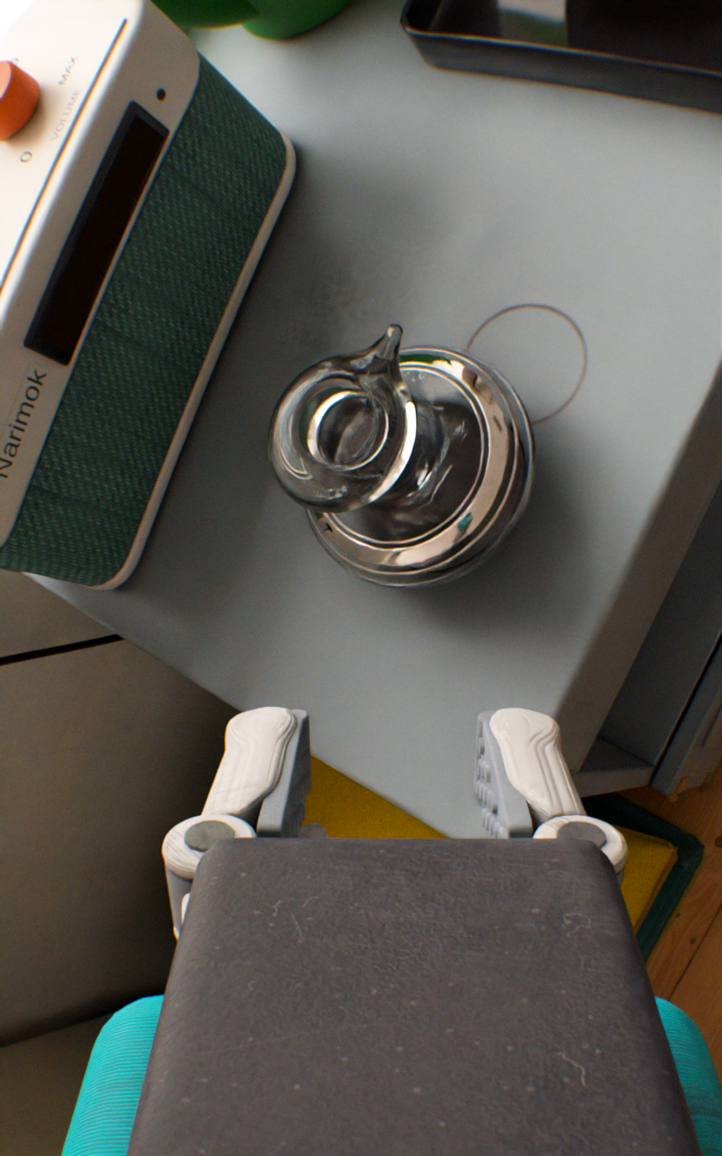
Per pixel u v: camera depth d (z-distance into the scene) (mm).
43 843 774
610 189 390
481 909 65
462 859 70
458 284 415
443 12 423
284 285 453
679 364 374
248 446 453
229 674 447
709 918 1092
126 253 381
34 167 342
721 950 1084
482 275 411
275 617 439
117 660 756
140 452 438
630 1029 55
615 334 385
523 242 404
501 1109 50
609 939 63
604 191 391
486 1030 55
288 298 451
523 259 404
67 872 819
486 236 411
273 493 445
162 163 376
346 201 442
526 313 401
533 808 138
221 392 462
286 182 443
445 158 423
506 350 404
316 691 428
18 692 676
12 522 387
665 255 378
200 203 404
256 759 145
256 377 454
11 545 395
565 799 139
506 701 393
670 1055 55
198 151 389
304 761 154
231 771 143
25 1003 846
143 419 431
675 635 765
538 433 396
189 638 458
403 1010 57
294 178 456
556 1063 53
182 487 467
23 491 386
